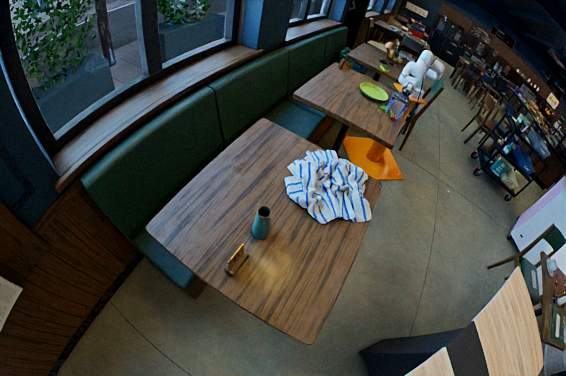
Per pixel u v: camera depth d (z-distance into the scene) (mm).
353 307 1300
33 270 446
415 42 2875
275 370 999
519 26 3436
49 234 518
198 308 1135
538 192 2864
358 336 1185
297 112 1603
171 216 680
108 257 904
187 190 749
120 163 681
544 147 1701
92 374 656
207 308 1147
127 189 748
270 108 1537
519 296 679
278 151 935
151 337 953
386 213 1798
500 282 1535
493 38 4965
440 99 3691
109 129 679
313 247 716
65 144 594
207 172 809
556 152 2388
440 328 1245
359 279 1424
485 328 582
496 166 2246
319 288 637
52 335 536
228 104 1117
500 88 5948
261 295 596
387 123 1239
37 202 442
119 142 725
